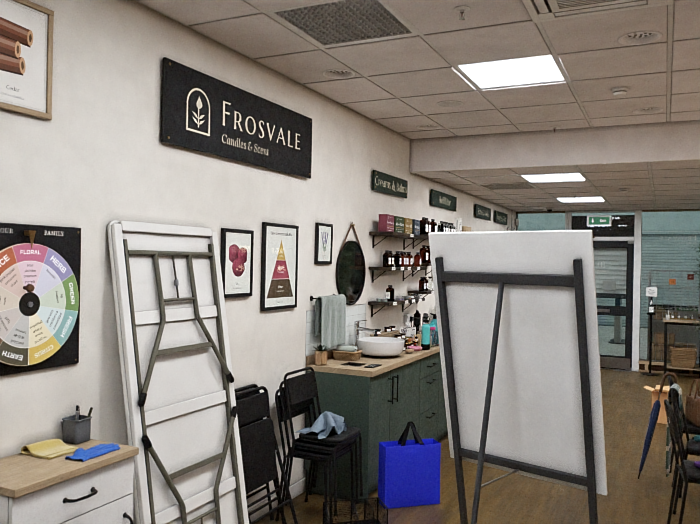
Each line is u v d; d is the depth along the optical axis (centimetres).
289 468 407.0
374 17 327.3
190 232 341.5
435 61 392.9
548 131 588.3
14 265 250.2
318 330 472.9
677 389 442.3
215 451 338.1
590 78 422.3
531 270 244.6
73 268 278.4
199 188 355.3
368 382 442.7
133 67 310.0
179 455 314.1
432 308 716.4
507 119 547.8
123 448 266.9
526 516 425.8
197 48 351.8
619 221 1044.2
